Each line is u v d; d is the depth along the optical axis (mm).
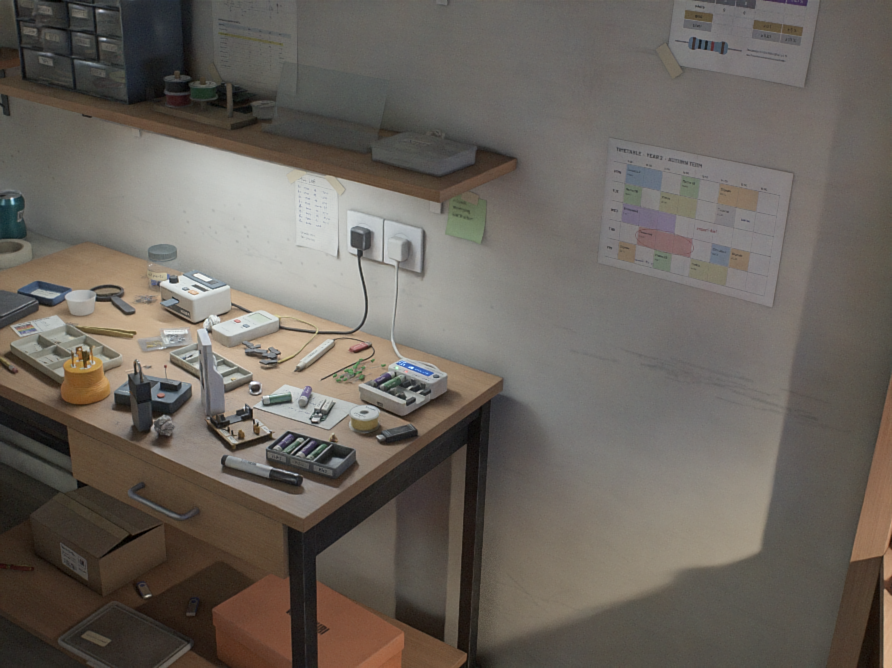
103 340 2147
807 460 1807
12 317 2193
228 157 2295
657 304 1863
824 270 1688
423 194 1762
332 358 2112
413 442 1854
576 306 1952
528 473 2135
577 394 2012
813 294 1710
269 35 2129
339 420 1903
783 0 1590
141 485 1840
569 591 2177
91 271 2445
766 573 1919
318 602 2231
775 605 1930
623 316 1907
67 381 1922
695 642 2051
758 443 1845
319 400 1939
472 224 2012
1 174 2739
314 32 2068
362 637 2143
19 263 2513
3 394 1985
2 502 2987
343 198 2162
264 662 2143
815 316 1720
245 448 1816
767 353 1784
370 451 1821
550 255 1947
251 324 2176
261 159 1969
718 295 1797
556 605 2207
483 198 1984
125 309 2253
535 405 2073
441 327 2134
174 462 1774
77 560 2424
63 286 2323
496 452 2162
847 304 1686
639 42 1729
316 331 2202
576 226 1899
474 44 1891
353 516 1840
